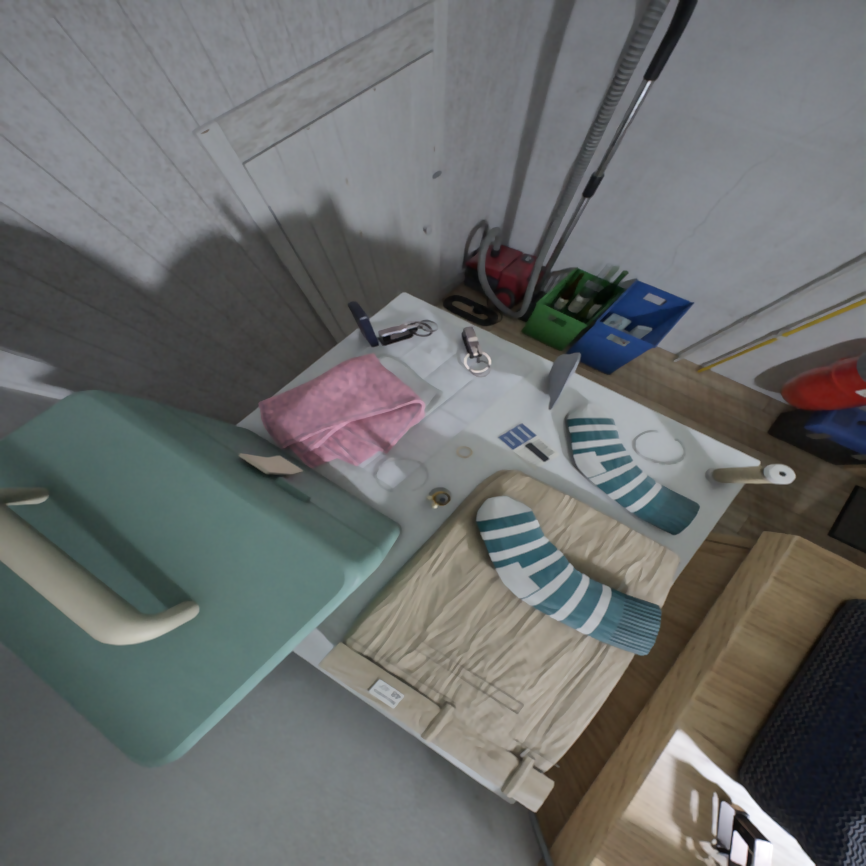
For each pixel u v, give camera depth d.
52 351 0.471
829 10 0.487
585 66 0.675
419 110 0.611
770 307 0.925
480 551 0.239
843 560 0.236
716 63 0.586
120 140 0.368
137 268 0.472
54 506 0.140
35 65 0.296
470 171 0.874
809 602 0.227
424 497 0.278
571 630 0.222
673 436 0.294
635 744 0.216
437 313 0.333
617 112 0.715
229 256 0.560
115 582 0.131
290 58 0.424
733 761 0.201
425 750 0.248
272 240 0.587
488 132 0.811
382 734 0.241
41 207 0.361
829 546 1.063
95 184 0.379
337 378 0.259
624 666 0.216
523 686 0.212
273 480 0.176
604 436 0.278
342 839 0.165
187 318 0.588
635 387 1.231
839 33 0.500
